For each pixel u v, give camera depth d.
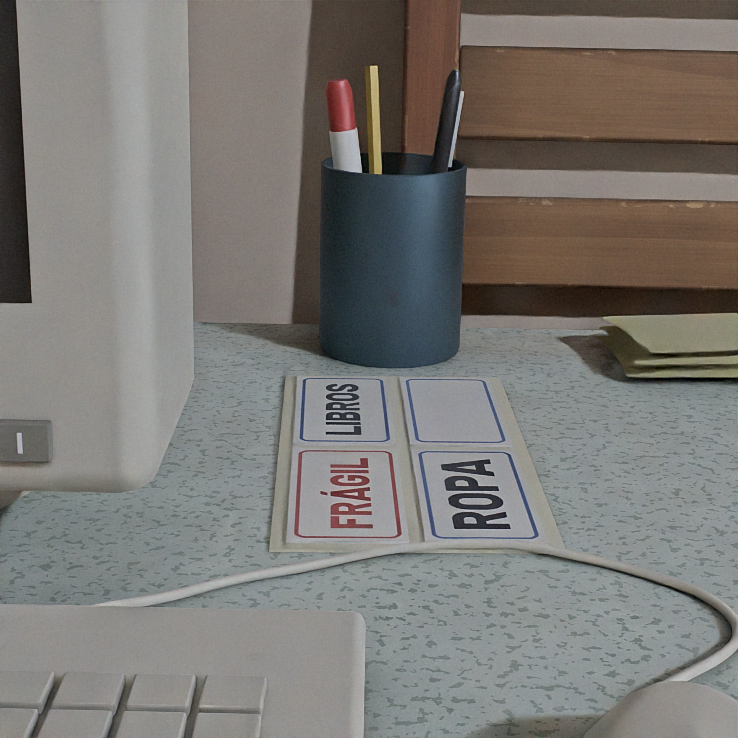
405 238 0.697
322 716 0.361
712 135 0.895
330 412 0.643
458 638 0.443
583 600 0.470
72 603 0.461
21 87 0.390
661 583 0.482
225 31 0.917
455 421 0.634
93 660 0.386
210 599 0.466
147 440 0.425
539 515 0.536
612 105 0.891
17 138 0.394
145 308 0.413
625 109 0.891
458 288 0.728
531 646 0.439
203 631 0.403
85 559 0.494
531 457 0.598
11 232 0.402
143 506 0.540
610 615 0.460
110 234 0.402
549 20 0.913
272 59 0.922
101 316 0.409
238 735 0.344
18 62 0.387
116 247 0.404
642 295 0.967
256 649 0.394
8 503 0.539
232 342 0.757
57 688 0.371
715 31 0.914
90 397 0.417
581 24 0.913
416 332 0.713
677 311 0.970
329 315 0.727
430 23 0.849
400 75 0.924
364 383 0.685
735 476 0.581
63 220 0.401
